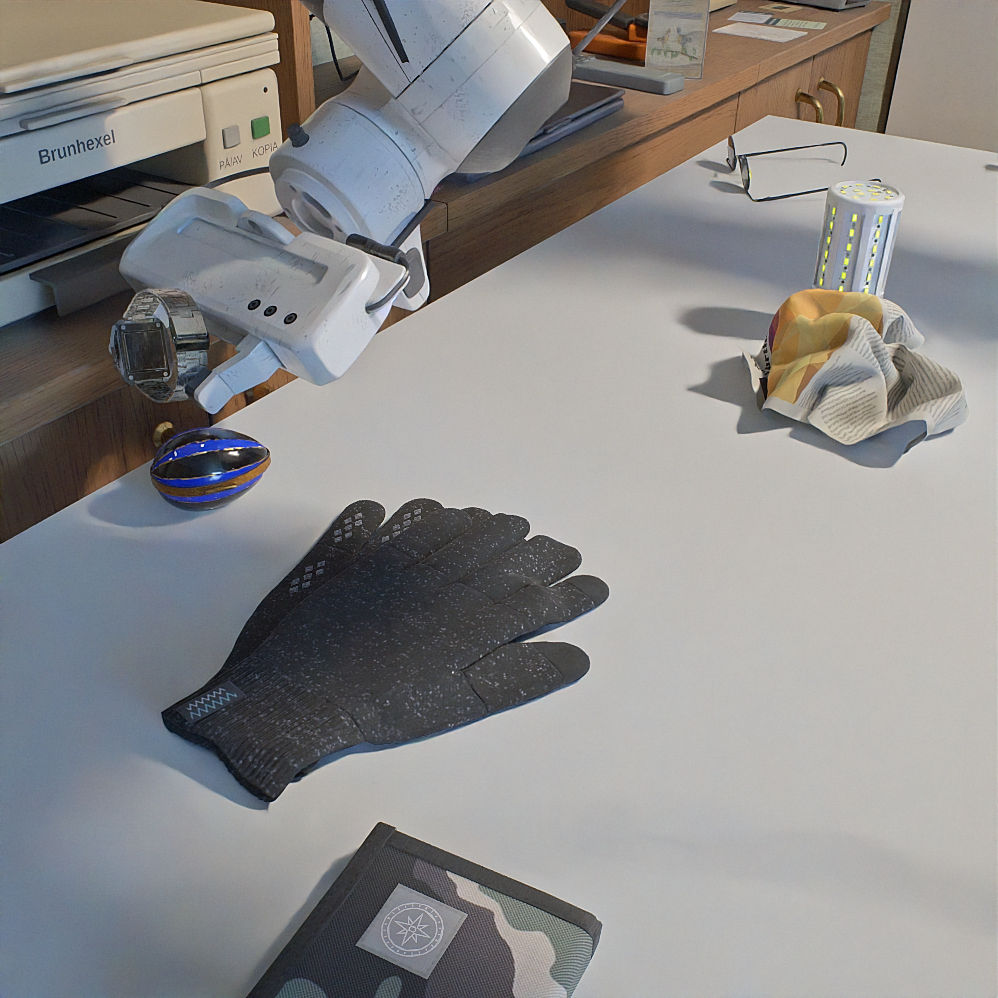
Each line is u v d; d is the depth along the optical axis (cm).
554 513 64.2
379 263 64.8
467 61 61.0
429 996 37.3
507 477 67.3
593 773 47.8
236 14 84.8
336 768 47.8
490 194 104.3
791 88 166.7
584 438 71.4
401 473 67.5
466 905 40.3
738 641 55.1
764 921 41.8
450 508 61.6
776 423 73.4
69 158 74.7
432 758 48.3
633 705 51.3
